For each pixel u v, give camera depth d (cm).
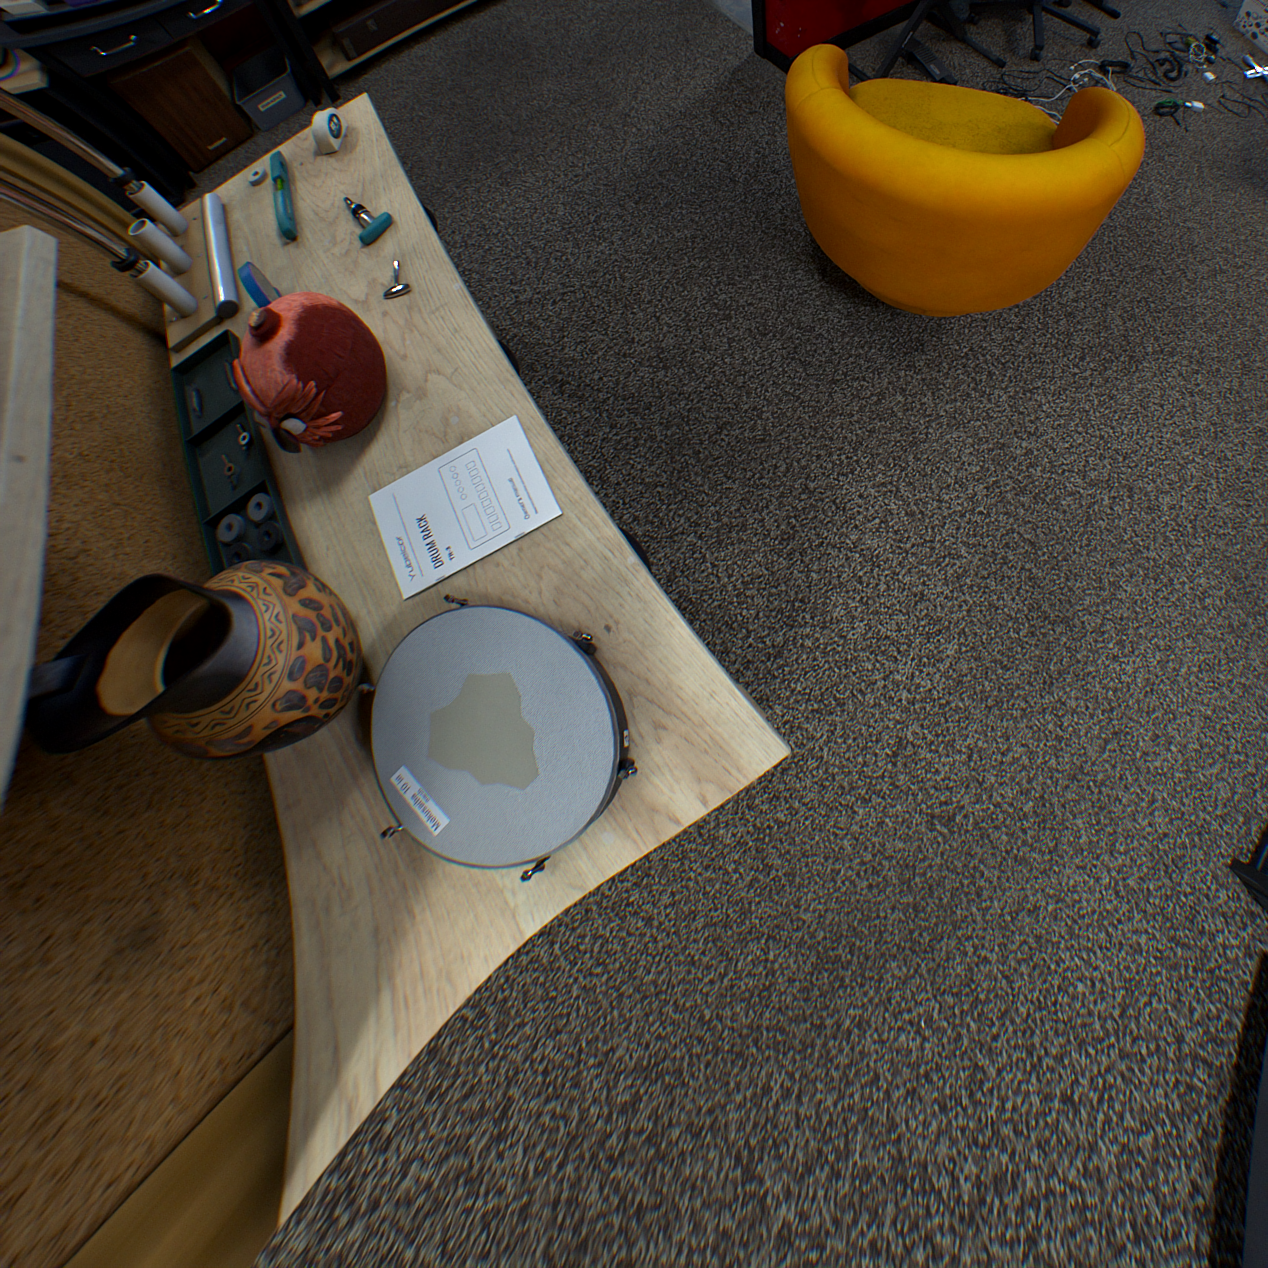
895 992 90.9
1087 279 185.2
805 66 137.0
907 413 162.3
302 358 61.7
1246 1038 88.8
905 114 167.7
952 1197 80.5
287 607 46.5
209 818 45.7
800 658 130.4
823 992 91.0
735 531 145.8
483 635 54.8
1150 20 264.8
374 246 89.4
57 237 69.6
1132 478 152.2
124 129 178.3
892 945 95.3
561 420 159.6
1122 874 100.6
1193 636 129.3
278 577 48.5
